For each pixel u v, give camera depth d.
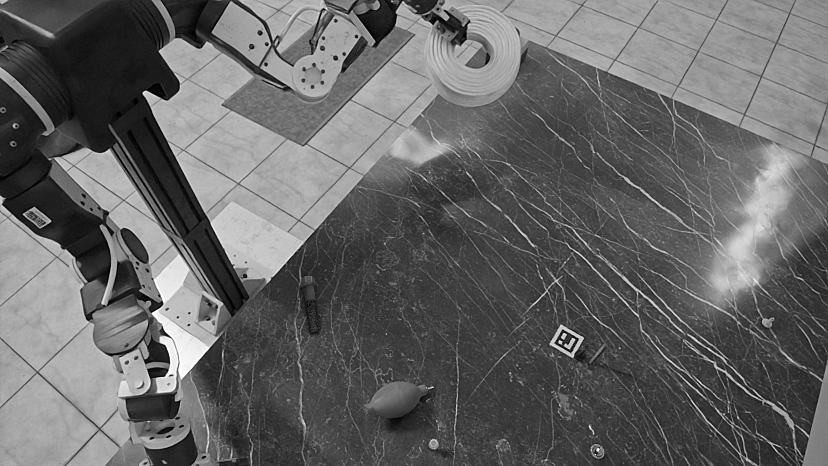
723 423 0.786
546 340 0.853
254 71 0.737
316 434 0.772
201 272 1.058
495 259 0.932
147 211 1.965
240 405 0.792
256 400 0.796
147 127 0.778
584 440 0.772
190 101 2.272
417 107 2.268
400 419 0.785
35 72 0.588
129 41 0.643
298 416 0.785
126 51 0.646
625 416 0.790
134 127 0.746
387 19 0.800
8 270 1.825
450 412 0.791
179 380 0.639
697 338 0.858
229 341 0.845
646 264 0.930
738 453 0.763
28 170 0.609
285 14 2.599
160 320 1.225
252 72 0.757
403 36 2.510
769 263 0.935
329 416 0.786
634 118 1.119
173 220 0.904
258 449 0.759
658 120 1.117
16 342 1.686
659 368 0.830
